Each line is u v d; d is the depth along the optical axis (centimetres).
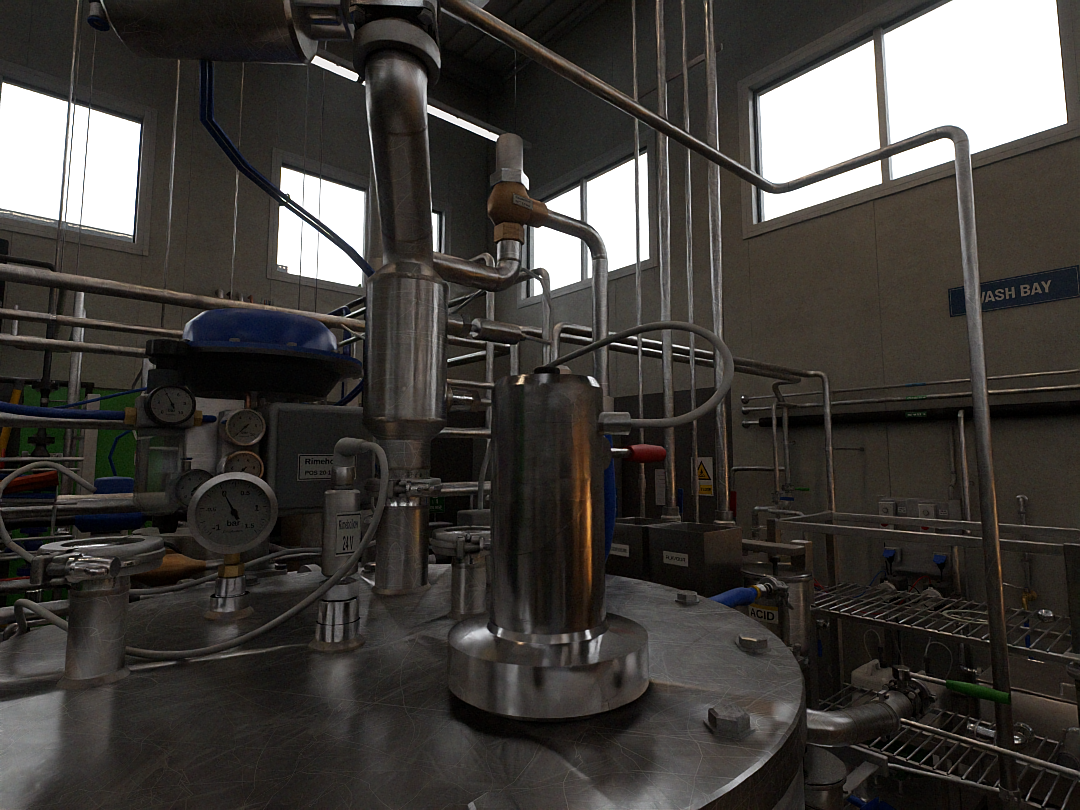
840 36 403.5
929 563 335.0
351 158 611.3
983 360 126.9
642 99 539.5
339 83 608.8
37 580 31.4
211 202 521.7
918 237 360.6
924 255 357.5
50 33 456.3
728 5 475.2
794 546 145.0
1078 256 303.9
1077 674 114.3
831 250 400.3
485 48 663.0
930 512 330.8
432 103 534.1
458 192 696.2
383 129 51.2
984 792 138.6
